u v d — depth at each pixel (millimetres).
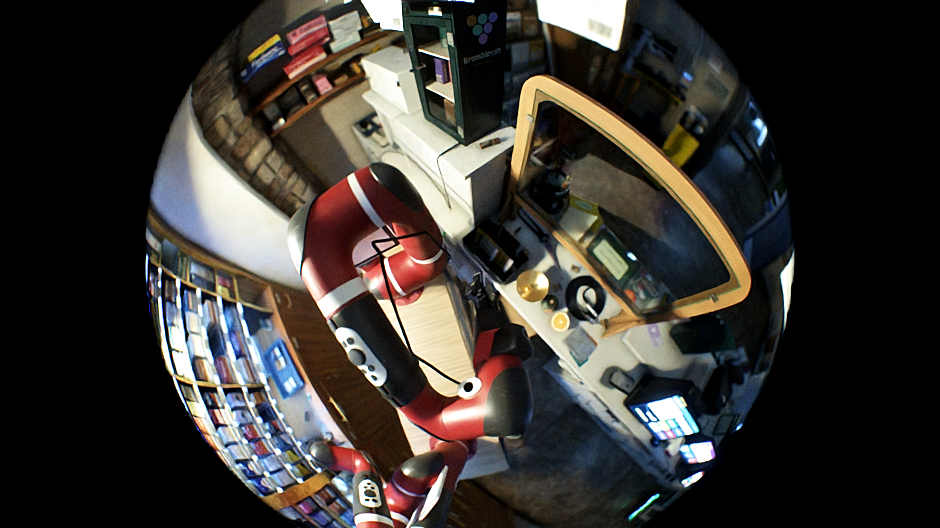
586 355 798
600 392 738
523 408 274
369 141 1300
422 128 755
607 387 731
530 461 1370
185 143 281
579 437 1413
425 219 437
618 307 861
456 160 685
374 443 948
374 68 716
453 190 1009
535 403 1576
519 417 264
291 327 1106
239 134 590
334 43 692
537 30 1264
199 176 446
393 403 307
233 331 662
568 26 149
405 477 438
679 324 725
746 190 2274
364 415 1107
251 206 789
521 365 346
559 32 1221
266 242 993
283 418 592
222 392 370
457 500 884
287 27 515
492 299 532
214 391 336
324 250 302
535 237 1000
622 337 810
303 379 918
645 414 538
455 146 709
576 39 1173
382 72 689
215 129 437
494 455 736
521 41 1329
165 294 268
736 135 2618
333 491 462
